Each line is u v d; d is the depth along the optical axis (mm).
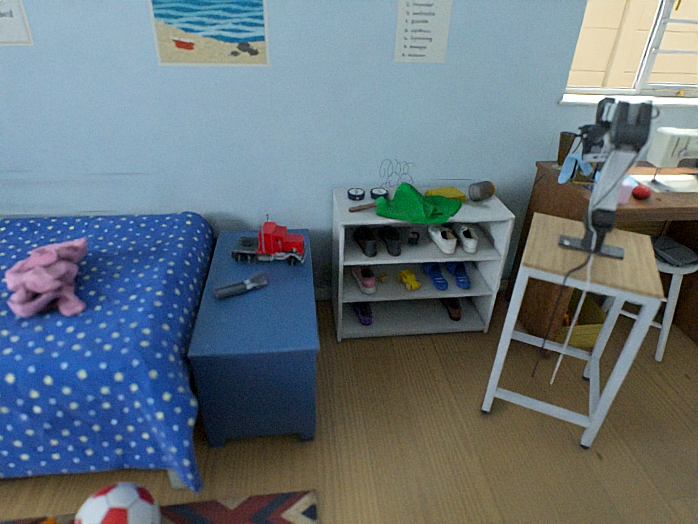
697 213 1721
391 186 2083
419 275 2153
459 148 2027
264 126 1873
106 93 1733
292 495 1449
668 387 1909
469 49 1811
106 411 1236
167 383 1224
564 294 1872
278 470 1532
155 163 1897
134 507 1201
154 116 1799
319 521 1390
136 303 1412
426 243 2029
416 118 1932
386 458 1585
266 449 1599
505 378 1928
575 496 1483
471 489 1496
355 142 1955
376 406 1779
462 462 1580
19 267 1421
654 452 1634
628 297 1316
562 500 1471
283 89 1806
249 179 1984
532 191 2097
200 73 1738
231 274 1712
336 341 2091
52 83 1690
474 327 2147
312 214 2109
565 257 1435
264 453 1585
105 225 1825
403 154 2010
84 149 1831
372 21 1716
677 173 1964
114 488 1236
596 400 1664
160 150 1871
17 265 1425
